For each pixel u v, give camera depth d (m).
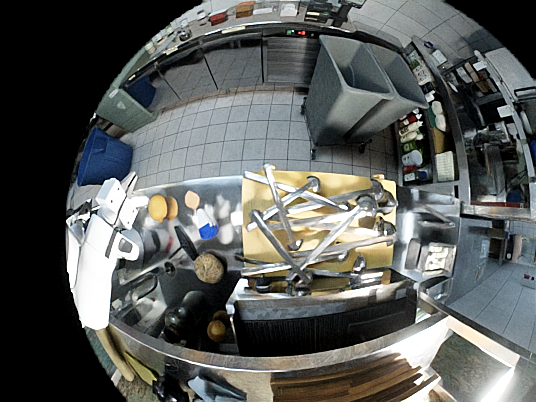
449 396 0.194
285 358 0.243
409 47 0.664
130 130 0.555
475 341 0.213
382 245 0.565
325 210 0.495
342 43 0.450
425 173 1.092
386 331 0.436
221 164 1.114
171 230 0.382
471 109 0.669
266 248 0.462
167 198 0.365
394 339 0.289
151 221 0.349
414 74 0.807
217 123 1.033
